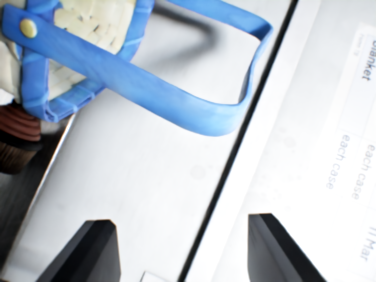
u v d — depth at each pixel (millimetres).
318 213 379
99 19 345
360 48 408
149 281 371
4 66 202
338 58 408
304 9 401
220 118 169
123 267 378
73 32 328
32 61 189
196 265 359
